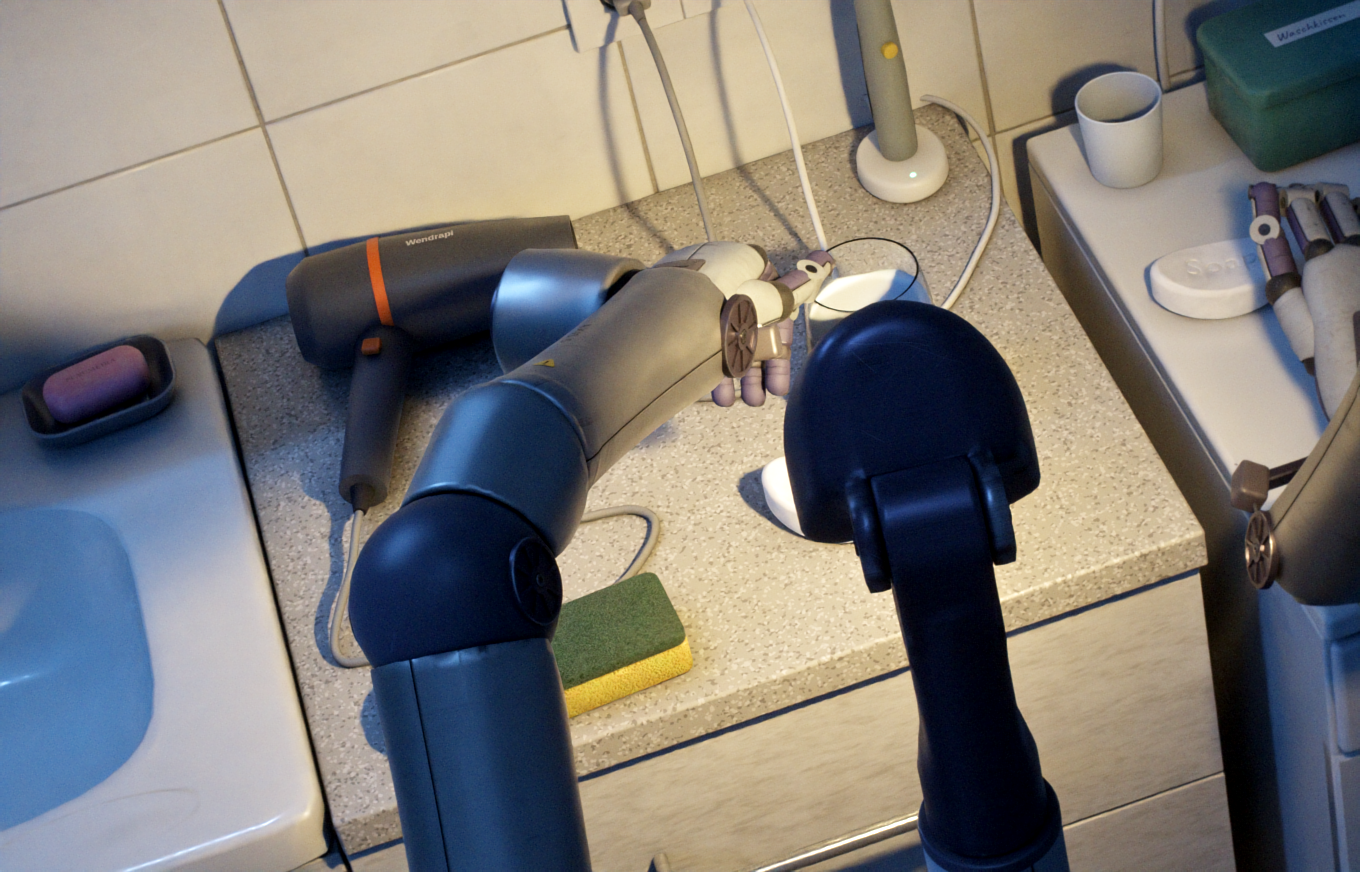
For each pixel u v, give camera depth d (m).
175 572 2.092
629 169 2.298
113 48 2.131
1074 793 2.082
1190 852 2.148
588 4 2.193
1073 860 2.123
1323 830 2.065
